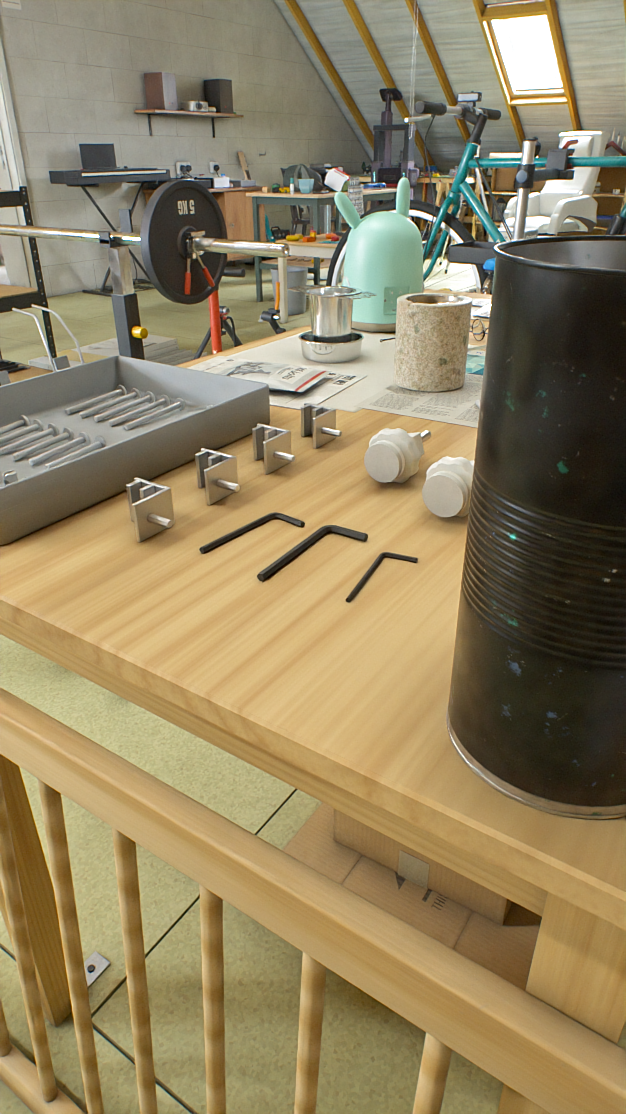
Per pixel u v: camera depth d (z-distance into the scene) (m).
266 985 0.957
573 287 0.200
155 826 0.470
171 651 0.376
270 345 0.982
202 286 1.504
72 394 0.737
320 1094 0.846
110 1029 0.910
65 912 0.608
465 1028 0.365
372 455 0.551
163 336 4.419
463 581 0.289
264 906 0.430
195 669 0.362
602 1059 0.334
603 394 0.206
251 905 0.437
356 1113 0.829
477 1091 0.848
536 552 0.239
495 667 0.271
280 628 0.394
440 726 0.326
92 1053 0.694
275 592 0.426
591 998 0.339
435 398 0.763
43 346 4.197
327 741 0.318
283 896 0.416
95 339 4.353
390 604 0.414
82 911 1.052
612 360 0.201
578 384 0.209
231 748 0.443
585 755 0.265
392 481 0.569
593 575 0.231
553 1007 0.357
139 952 0.564
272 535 0.490
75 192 5.631
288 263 5.262
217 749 1.339
